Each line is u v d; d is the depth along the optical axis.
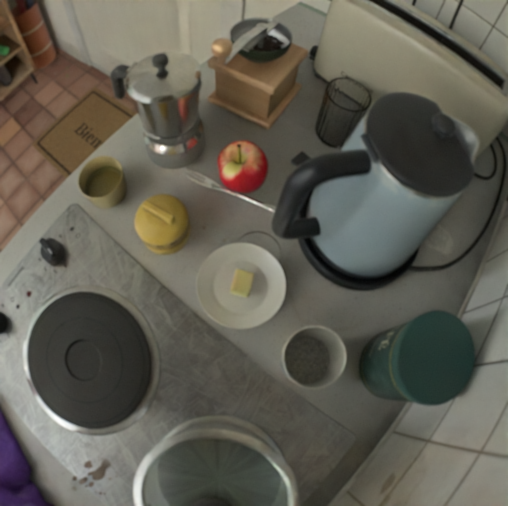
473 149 0.317
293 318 0.458
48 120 1.629
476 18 0.461
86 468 0.362
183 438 0.300
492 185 0.556
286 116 0.570
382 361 0.362
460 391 0.310
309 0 0.687
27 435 0.371
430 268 0.480
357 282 0.458
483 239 0.515
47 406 0.377
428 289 0.480
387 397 0.383
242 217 0.503
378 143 0.296
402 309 0.468
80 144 1.572
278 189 0.521
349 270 0.447
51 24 1.672
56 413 0.376
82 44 1.604
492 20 0.439
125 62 1.498
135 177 0.517
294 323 0.456
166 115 0.410
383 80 0.502
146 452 0.381
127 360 0.411
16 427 0.372
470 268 0.496
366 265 0.421
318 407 0.418
